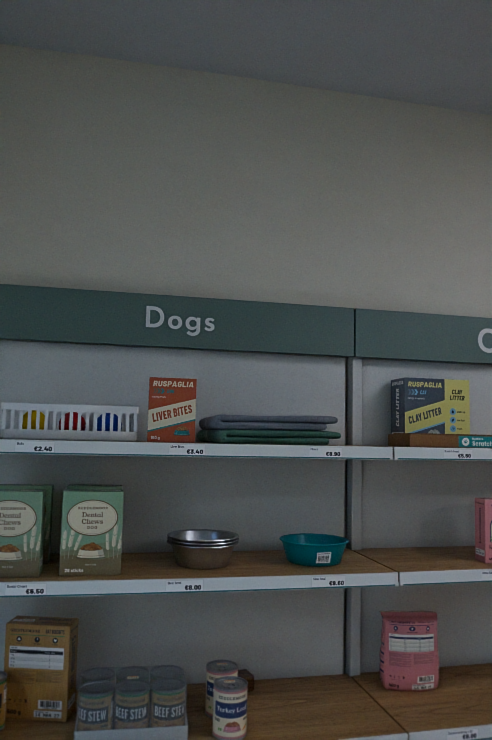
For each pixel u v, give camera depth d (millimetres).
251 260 1785
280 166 1834
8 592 1240
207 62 1766
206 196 1775
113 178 1722
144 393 1645
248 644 1637
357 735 1328
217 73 1820
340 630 1694
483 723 1391
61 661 1373
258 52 1714
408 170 1926
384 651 1587
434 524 1785
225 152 1801
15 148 1672
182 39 1663
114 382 1631
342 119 1894
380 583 1411
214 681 1341
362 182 1887
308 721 1392
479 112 1998
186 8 1539
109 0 1514
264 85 1850
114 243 1704
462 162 1971
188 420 1433
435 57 1714
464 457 1521
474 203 1966
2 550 1282
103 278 1688
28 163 1676
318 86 1877
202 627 1616
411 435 1523
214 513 1652
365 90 1891
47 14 1568
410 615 1615
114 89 1748
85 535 1332
